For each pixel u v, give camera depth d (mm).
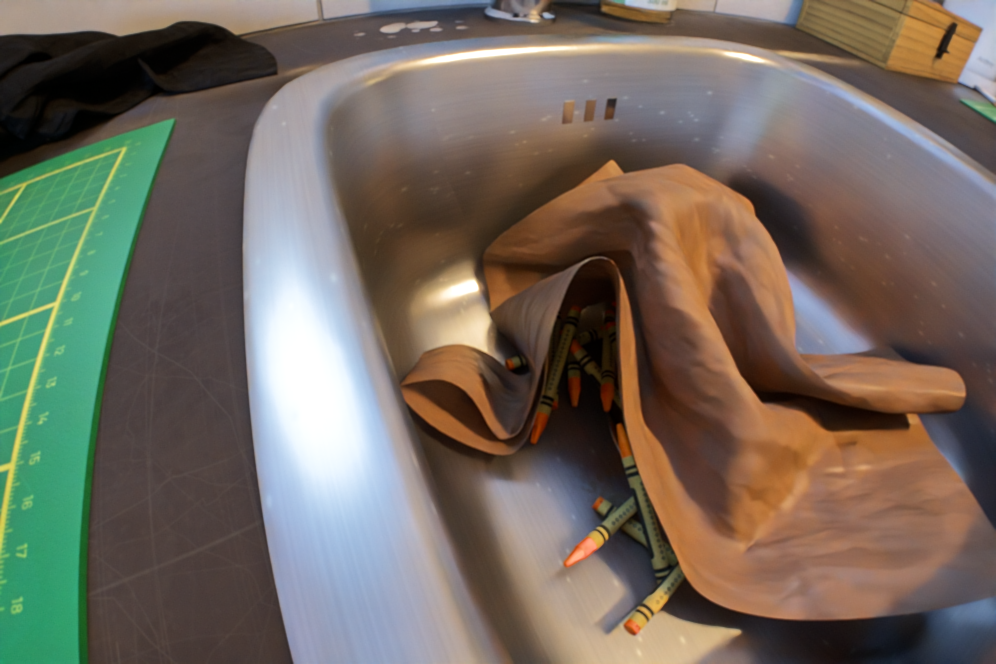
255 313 97
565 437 272
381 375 89
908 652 146
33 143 174
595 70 270
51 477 65
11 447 68
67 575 55
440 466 243
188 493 70
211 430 79
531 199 326
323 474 74
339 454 76
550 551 226
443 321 323
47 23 203
